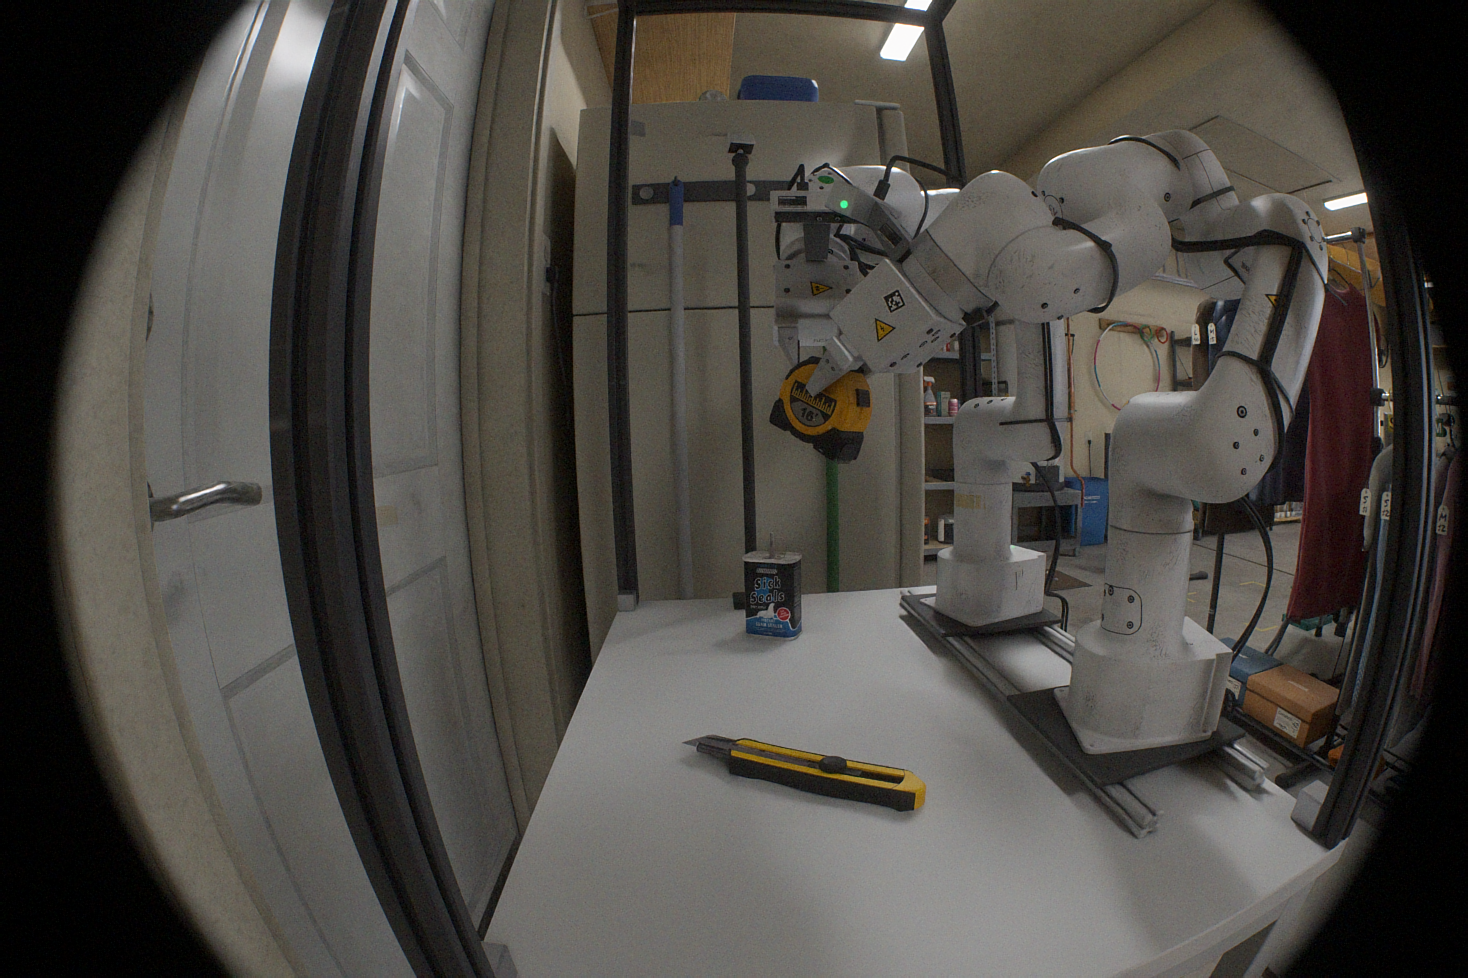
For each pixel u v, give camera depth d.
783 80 1.238
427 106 0.752
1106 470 4.623
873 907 0.334
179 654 0.324
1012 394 4.177
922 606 0.879
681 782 0.498
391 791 0.188
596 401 1.220
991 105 2.938
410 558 0.809
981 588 0.794
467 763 0.935
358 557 0.195
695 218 1.188
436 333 0.902
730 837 0.420
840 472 1.270
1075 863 0.342
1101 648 0.470
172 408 0.330
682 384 1.178
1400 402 0.227
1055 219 0.392
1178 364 4.709
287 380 0.168
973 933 0.297
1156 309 4.634
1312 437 1.208
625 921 0.325
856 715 0.615
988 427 0.763
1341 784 0.257
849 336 0.489
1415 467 0.217
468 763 0.944
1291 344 0.311
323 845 0.476
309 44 0.408
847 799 0.465
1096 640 0.486
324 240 0.162
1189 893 0.275
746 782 0.498
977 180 0.419
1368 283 1.009
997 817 0.415
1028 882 0.334
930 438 4.628
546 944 0.295
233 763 0.366
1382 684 0.236
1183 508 0.433
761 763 0.499
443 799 0.811
